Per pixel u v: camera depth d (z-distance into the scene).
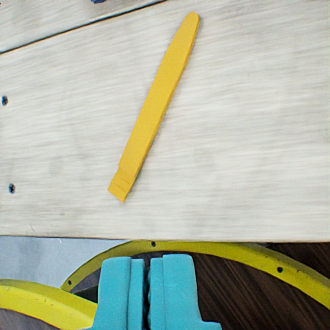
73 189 0.367
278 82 0.276
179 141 0.314
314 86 0.264
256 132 0.285
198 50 0.303
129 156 0.330
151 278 0.128
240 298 0.505
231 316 0.512
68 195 0.370
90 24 0.352
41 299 0.337
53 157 0.377
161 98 0.314
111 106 0.343
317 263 0.694
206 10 0.299
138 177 0.333
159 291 0.122
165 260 0.135
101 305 0.119
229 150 0.295
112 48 0.340
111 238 0.349
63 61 0.367
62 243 1.616
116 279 0.127
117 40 0.338
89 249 1.550
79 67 0.358
